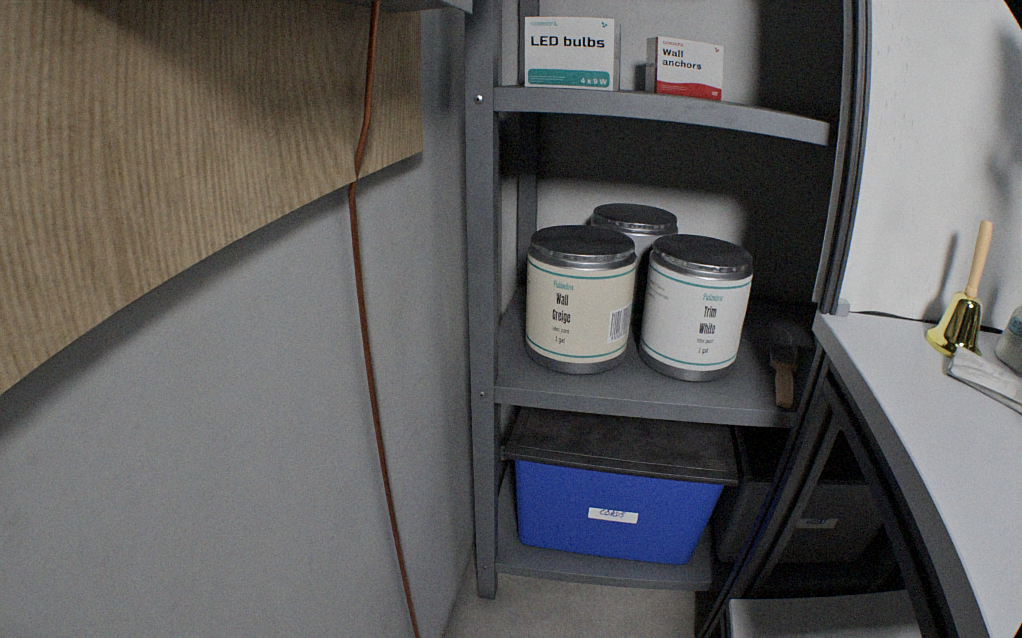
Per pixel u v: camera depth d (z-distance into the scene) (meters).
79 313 0.169
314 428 0.424
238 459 0.318
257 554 0.337
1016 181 0.428
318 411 0.429
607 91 0.578
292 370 0.384
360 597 0.530
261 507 0.345
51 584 0.154
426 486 0.763
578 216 1.119
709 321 0.739
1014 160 0.417
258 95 0.272
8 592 0.127
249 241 0.315
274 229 0.342
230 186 0.264
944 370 0.429
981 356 0.437
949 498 0.269
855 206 0.492
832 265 0.530
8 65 0.107
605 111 0.587
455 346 0.865
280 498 0.371
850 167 0.475
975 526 0.238
